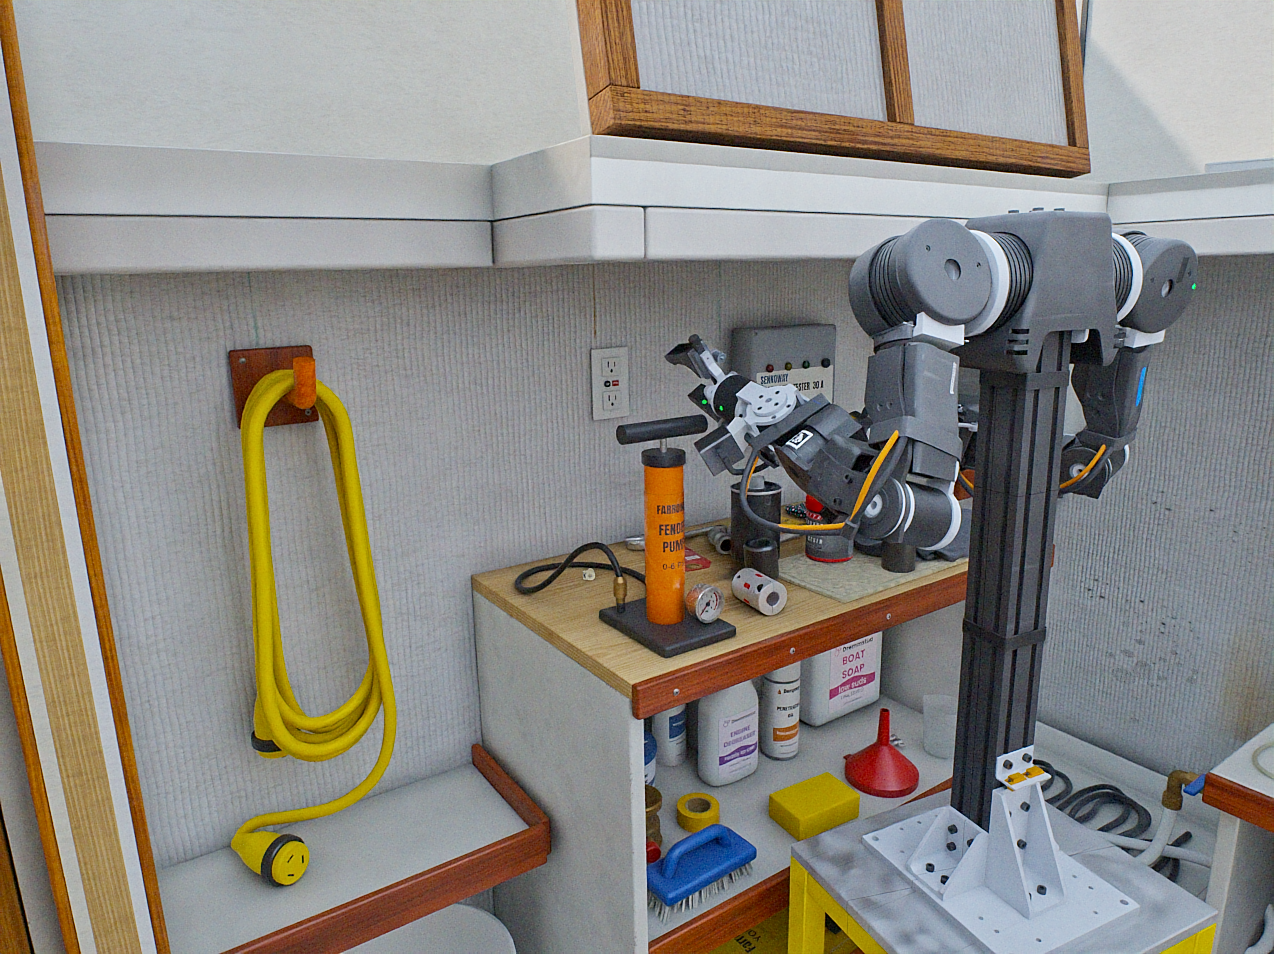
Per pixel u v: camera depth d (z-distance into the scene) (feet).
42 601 2.349
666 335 4.612
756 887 3.664
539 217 2.765
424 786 4.158
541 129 5.150
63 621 2.386
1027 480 2.894
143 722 3.455
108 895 2.574
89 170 2.348
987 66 3.587
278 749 3.554
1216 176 3.656
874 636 5.217
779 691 4.687
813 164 2.950
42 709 2.392
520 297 4.086
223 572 3.534
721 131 2.726
